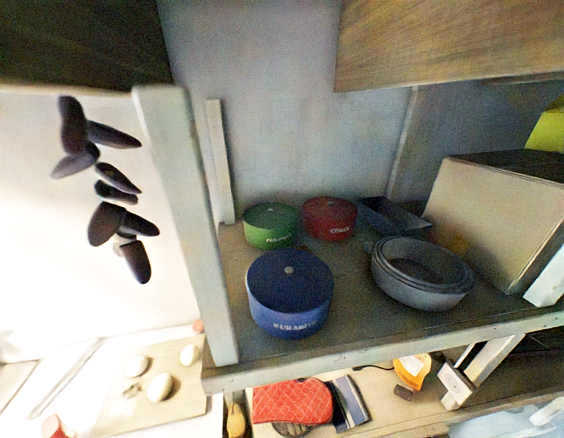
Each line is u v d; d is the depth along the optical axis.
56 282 0.899
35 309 0.949
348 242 0.713
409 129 0.779
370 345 0.412
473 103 0.804
